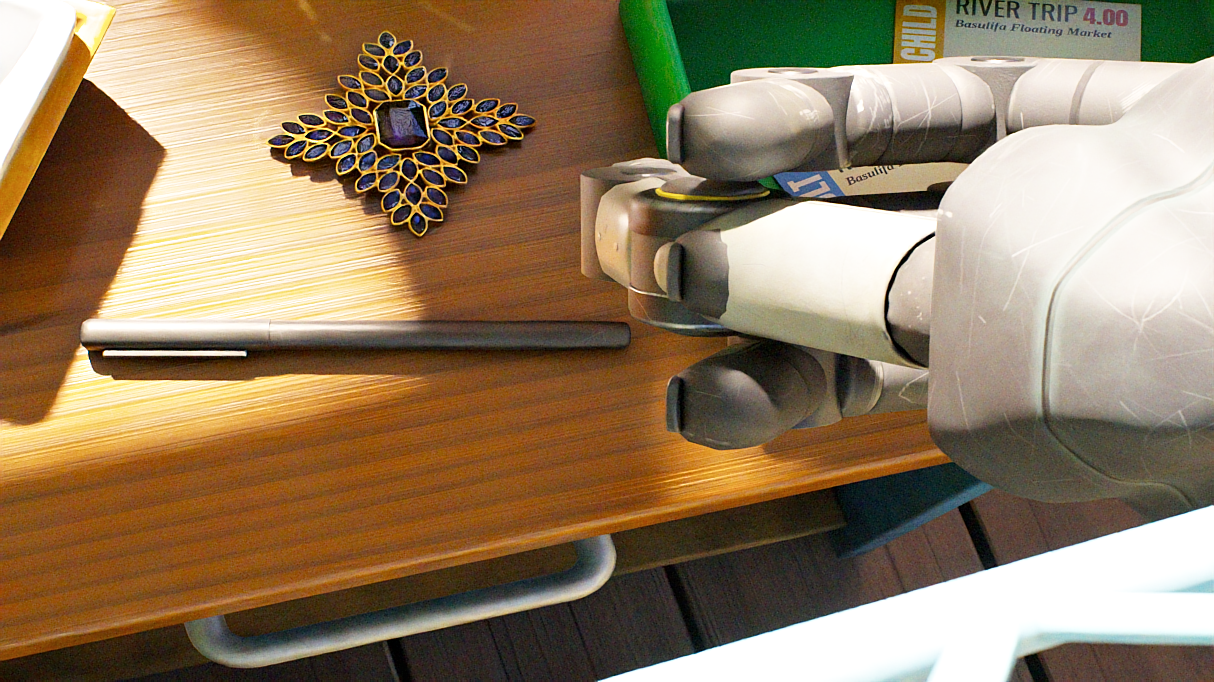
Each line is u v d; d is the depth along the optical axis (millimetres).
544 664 1386
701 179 376
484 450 573
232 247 586
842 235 344
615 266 397
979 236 307
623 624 1397
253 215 589
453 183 591
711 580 1409
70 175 589
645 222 372
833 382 392
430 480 569
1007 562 1427
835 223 348
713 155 352
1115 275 291
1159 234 294
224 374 574
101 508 561
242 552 560
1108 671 1408
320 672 1373
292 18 608
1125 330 288
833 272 340
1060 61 386
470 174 597
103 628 553
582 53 611
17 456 563
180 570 557
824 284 341
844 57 612
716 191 370
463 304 585
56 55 548
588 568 664
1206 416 290
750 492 576
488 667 1382
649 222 371
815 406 384
